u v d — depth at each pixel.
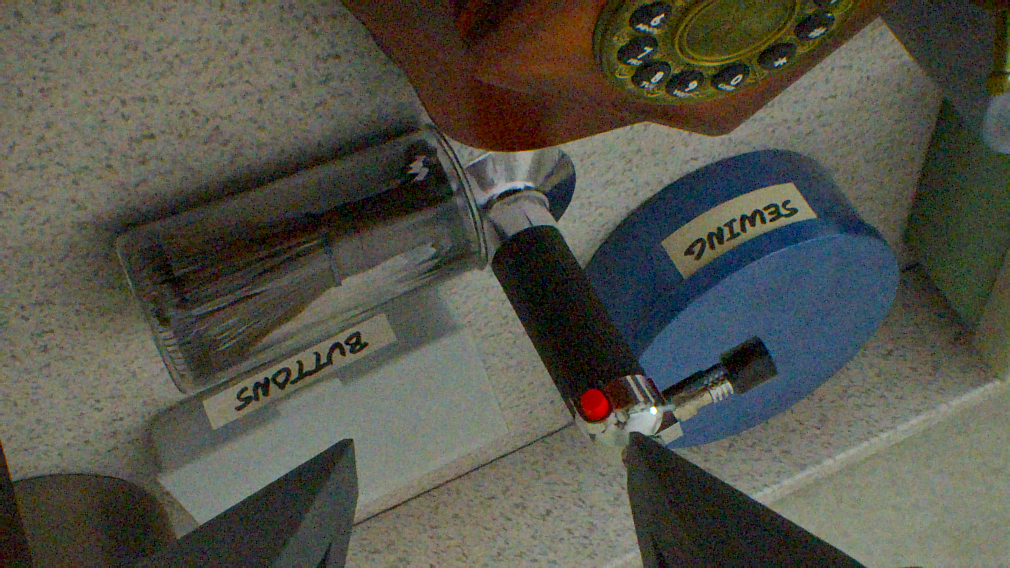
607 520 0.732
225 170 0.498
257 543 0.168
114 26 0.428
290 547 0.169
